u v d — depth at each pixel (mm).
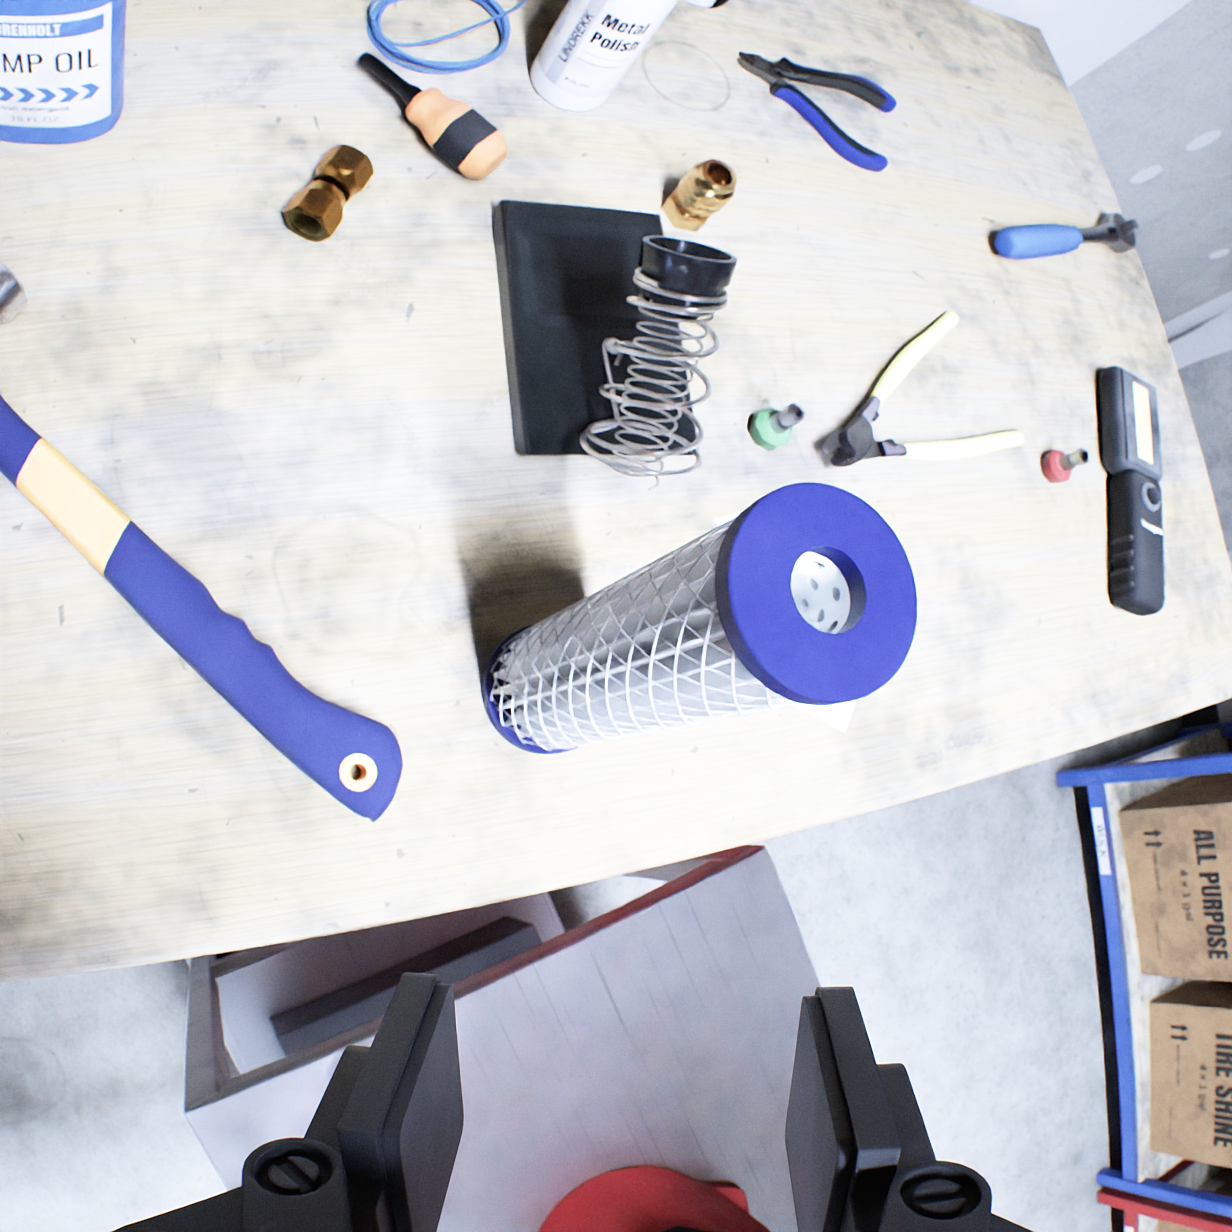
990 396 679
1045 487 685
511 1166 596
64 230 447
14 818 399
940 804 1712
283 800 452
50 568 424
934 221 693
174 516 453
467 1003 607
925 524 631
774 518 286
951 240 696
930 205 695
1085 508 700
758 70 644
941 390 659
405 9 550
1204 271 1555
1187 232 1380
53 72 389
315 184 484
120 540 418
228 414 471
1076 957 1793
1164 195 1244
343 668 475
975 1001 1677
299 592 472
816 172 654
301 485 481
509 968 632
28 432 408
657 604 330
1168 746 1826
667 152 606
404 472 503
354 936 1091
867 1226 100
